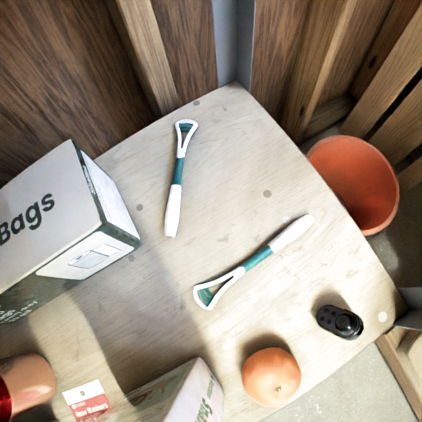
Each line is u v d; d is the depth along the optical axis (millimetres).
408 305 305
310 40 510
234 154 365
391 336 586
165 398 180
